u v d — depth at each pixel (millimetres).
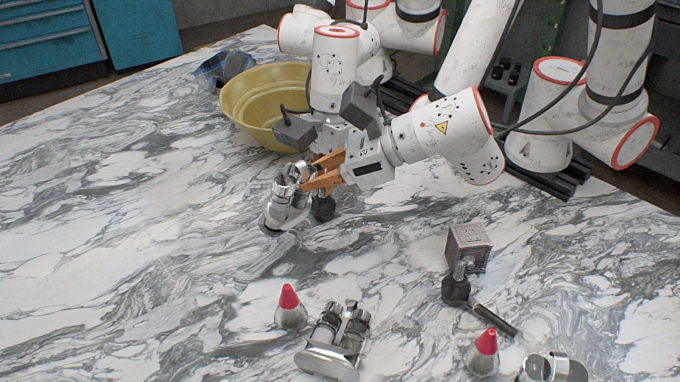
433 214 1058
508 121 2771
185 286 921
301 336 840
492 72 2738
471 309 860
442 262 959
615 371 785
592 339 829
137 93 1445
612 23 720
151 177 1158
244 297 901
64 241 1007
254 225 1038
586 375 663
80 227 1037
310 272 944
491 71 2819
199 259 969
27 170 1181
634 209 1064
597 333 838
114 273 944
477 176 831
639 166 2485
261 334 844
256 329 851
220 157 1212
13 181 1151
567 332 840
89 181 1149
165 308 884
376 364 801
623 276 928
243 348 824
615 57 764
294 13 963
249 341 834
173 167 1185
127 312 878
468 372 788
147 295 906
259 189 1123
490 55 811
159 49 3214
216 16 3839
